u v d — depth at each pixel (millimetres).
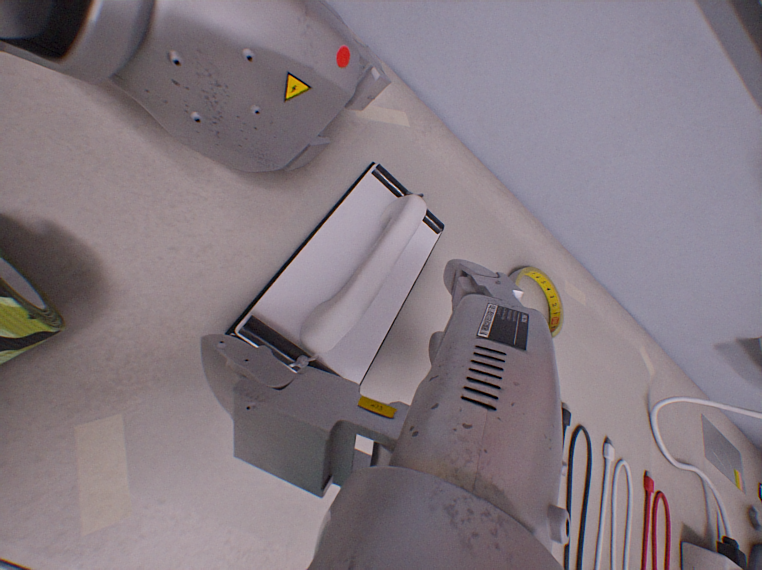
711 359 457
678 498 386
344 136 274
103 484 143
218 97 114
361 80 166
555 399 75
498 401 73
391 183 270
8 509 127
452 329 98
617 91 266
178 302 178
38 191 160
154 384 162
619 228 363
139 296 169
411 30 300
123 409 154
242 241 205
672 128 268
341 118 278
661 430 410
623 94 266
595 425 341
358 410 91
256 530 167
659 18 222
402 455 68
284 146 153
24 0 72
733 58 221
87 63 83
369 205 258
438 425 70
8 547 124
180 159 200
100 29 76
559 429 73
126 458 149
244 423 93
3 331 111
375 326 230
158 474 153
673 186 303
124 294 166
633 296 431
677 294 397
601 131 295
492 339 89
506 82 298
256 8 97
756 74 222
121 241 172
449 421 70
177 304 177
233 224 205
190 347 175
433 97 341
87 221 167
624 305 451
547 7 245
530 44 268
